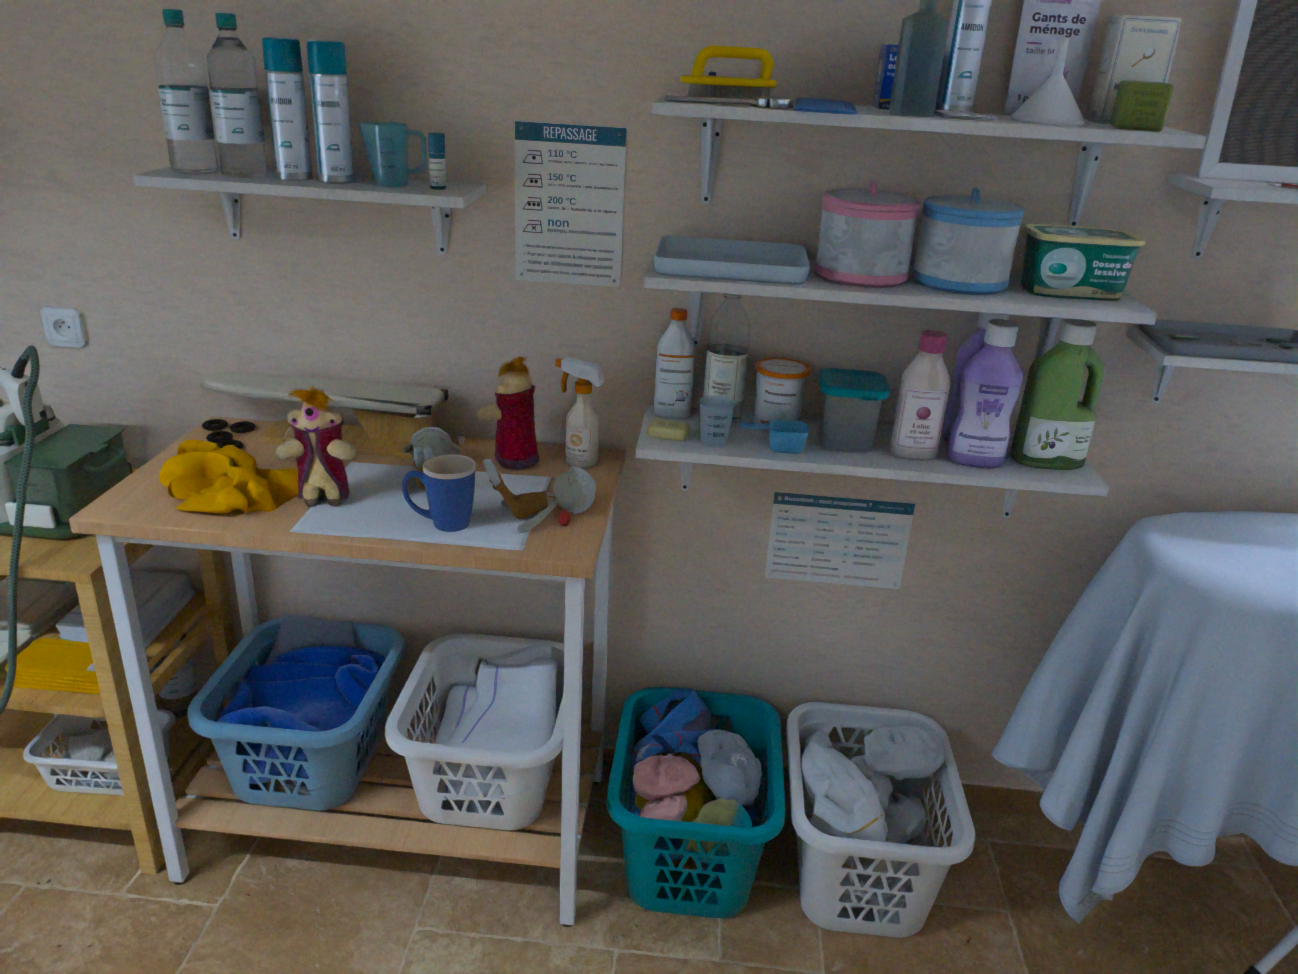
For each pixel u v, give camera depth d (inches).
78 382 84.03
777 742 84.73
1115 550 73.69
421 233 76.11
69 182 76.78
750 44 68.55
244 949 76.65
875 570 85.01
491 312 78.30
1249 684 65.70
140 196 76.77
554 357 79.43
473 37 69.88
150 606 84.93
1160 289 73.15
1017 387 69.36
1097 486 70.08
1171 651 68.08
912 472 70.81
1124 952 80.72
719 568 86.33
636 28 68.74
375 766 86.59
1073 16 65.04
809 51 68.42
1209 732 68.36
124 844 85.48
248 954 76.27
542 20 69.04
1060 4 64.82
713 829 75.16
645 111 70.98
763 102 61.91
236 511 68.23
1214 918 84.39
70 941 76.49
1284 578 67.13
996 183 71.01
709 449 72.48
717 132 71.00
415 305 78.59
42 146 75.78
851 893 78.30
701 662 90.66
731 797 79.36
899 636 87.69
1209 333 73.27
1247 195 63.17
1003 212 64.37
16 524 69.77
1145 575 69.17
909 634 87.51
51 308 80.97
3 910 78.79
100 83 73.42
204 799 90.78
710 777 80.14
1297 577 67.53
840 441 73.41
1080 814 79.21
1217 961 80.40
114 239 78.42
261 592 91.57
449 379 81.01
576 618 67.34
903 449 72.38
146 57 72.36
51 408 78.83
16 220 78.45
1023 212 66.03
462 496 65.70
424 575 89.25
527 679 86.20
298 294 79.04
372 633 89.32
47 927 77.52
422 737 90.37
